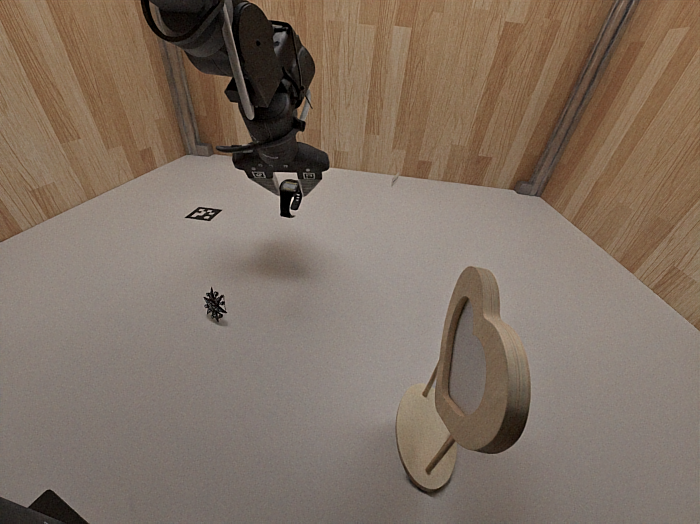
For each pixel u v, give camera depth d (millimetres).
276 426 273
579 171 756
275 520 216
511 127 835
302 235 572
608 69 693
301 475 242
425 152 899
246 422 273
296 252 520
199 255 485
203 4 180
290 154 353
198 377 306
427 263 532
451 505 234
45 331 332
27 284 390
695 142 484
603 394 335
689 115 498
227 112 872
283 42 273
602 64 697
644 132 582
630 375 362
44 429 249
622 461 274
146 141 750
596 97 723
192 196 671
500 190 932
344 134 885
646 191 565
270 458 250
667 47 549
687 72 507
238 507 220
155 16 707
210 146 926
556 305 467
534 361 367
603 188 672
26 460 229
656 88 565
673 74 533
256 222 598
